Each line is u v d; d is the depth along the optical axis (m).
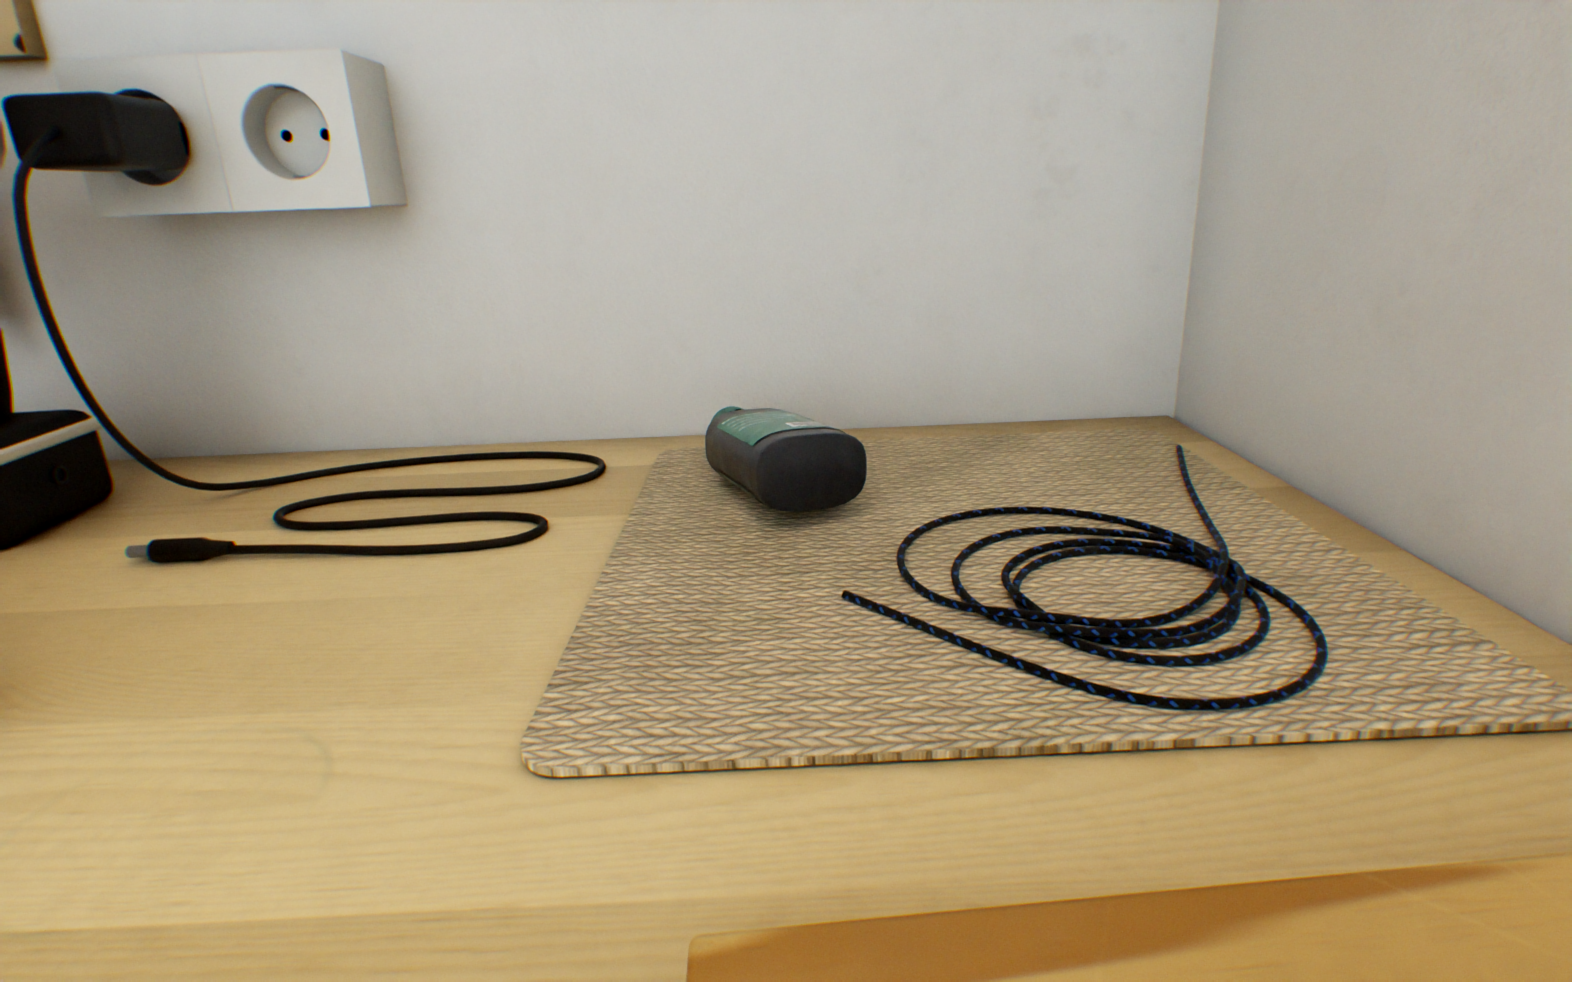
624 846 0.174
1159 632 0.234
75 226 0.436
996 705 0.212
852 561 0.298
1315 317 0.350
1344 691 0.212
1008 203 0.444
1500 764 0.188
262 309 0.452
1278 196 0.372
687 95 0.424
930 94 0.426
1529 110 0.246
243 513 0.379
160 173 0.407
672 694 0.222
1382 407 0.312
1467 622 0.248
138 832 0.184
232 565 0.323
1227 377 0.422
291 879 0.169
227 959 0.152
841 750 0.197
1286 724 0.200
